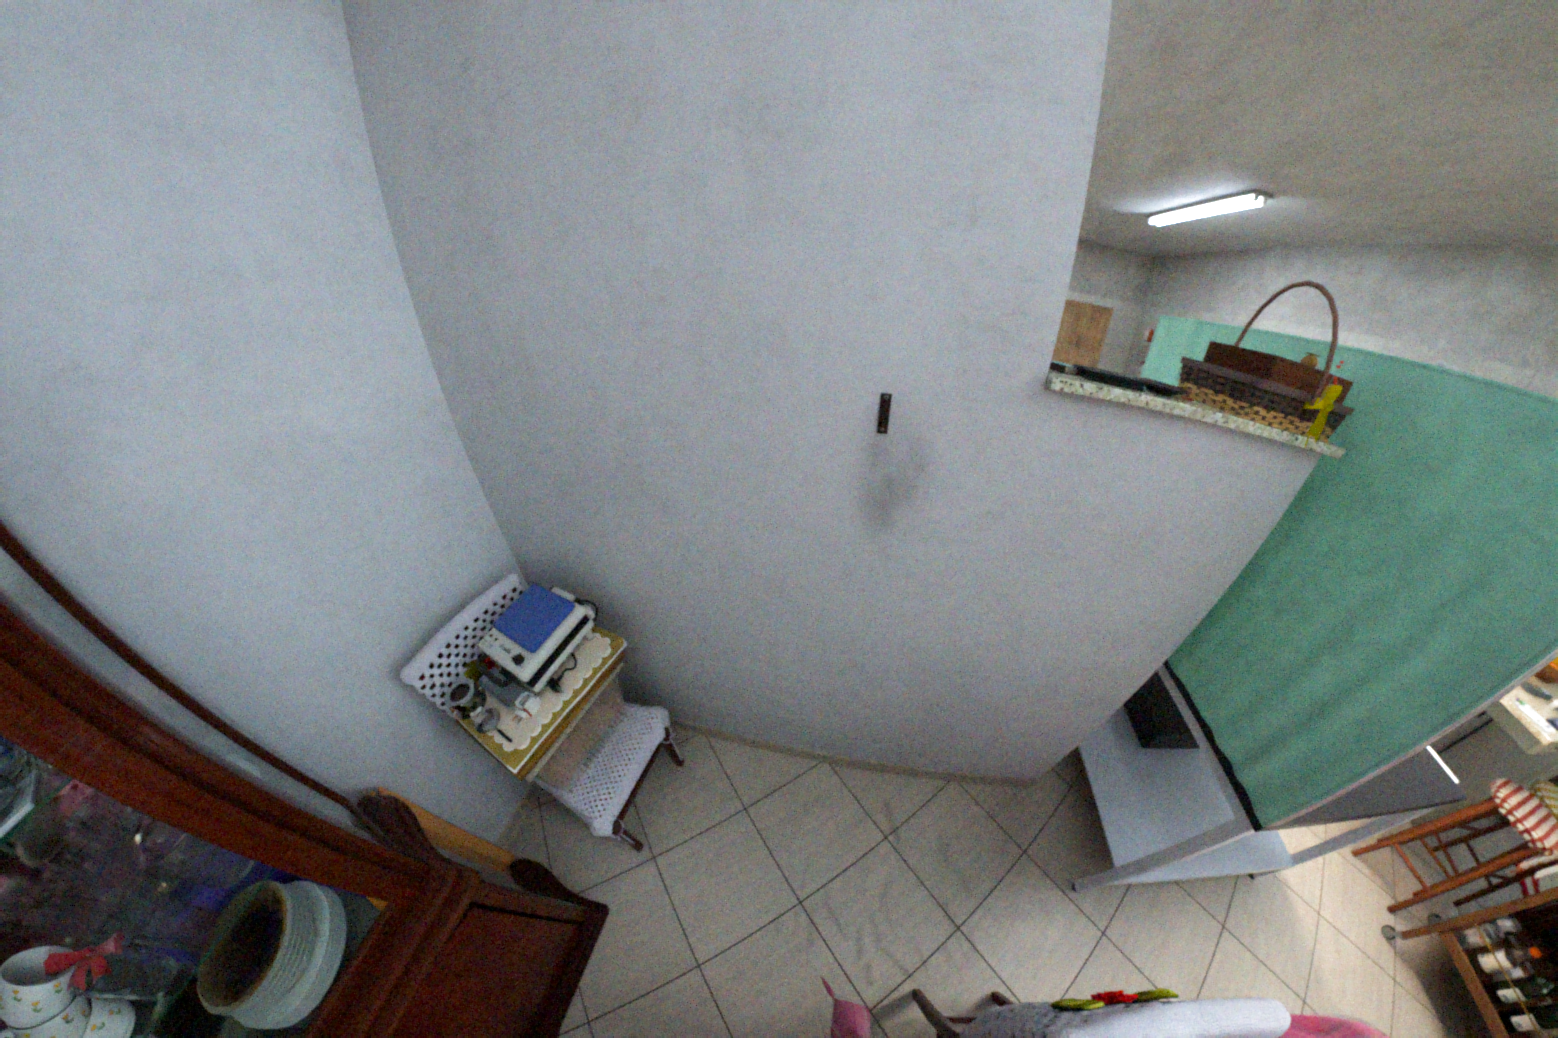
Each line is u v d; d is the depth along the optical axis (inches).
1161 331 34.29
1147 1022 9.32
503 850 41.86
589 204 20.27
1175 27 18.19
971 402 22.85
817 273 20.64
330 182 16.62
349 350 22.95
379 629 29.36
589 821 36.75
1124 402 18.69
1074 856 41.34
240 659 17.00
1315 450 14.70
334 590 24.81
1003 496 26.01
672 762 59.94
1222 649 25.49
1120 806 39.25
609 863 45.64
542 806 51.81
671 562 39.39
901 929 37.91
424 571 34.36
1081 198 13.90
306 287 18.05
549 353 28.09
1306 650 17.09
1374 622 12.14
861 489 29.00
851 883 43.59
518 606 36.36
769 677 47.75
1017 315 18.83
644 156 17.91
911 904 40.39
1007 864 42.63
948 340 21.00
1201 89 25.39
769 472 30.19
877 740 51.60
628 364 27.30
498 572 45.17
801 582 36.40
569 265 23.22
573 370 28.62
